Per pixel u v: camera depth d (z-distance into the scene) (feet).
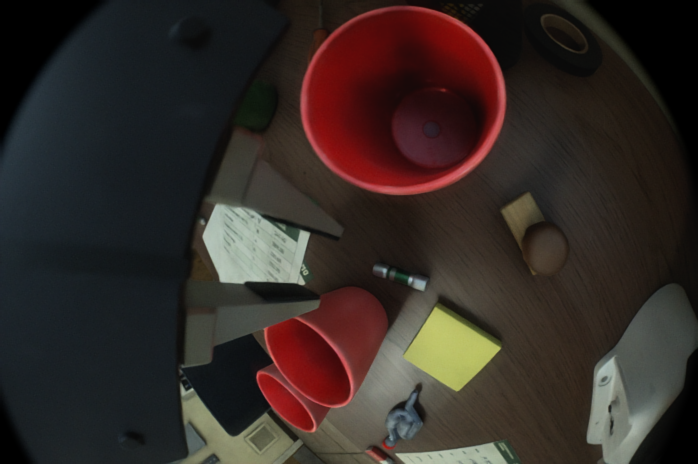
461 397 0.721
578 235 0.361
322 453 8.409
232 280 1.406
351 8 0.412
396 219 0.661
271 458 7.896
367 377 0.976
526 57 0.251
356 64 0.339
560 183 0.354
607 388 0.315
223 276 1.478
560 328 0.448
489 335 0.590
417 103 0.471
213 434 7.378
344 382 0.722
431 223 0.603
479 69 0.214
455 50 0.226
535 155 0.371
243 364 2.364
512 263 0.501
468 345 0.616
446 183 0.275
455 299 0.633
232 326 0.230
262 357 2.497
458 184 0.521
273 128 0.799
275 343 0.747
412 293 0.713
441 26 0.180
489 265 0.543
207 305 0.193
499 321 0.567
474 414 0.706
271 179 0.208
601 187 0.274
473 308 0.607
